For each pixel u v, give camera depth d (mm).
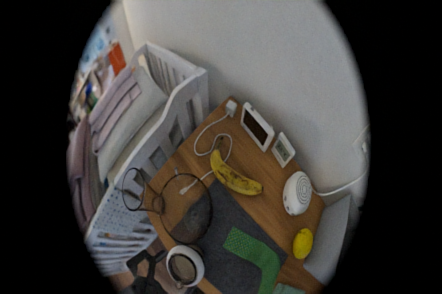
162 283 661
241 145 402
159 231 286
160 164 587
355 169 136
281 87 304
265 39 250
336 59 106
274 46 243
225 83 498
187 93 371
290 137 369
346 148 162
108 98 391
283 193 320
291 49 207
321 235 210
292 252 247
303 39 160
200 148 397
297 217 296
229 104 423
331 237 153
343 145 172
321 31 105
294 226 285
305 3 94
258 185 320
